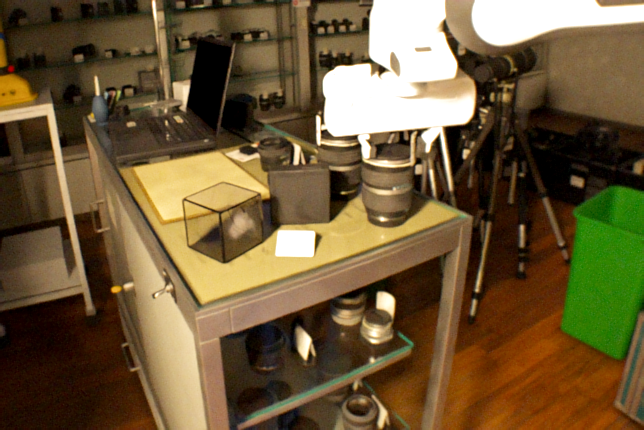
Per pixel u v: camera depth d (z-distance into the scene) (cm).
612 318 140.3
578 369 139.9
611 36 375.1
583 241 145.6
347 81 58.8
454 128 334.8
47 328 190.9
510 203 204.7
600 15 38.1
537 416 125.5
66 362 170.0
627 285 134.3
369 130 61.2
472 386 140.9
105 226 169.2
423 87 57.4
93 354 174.3
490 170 319.1
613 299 139.1
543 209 253.4
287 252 63.0
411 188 66.3
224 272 60.3
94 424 140.5
